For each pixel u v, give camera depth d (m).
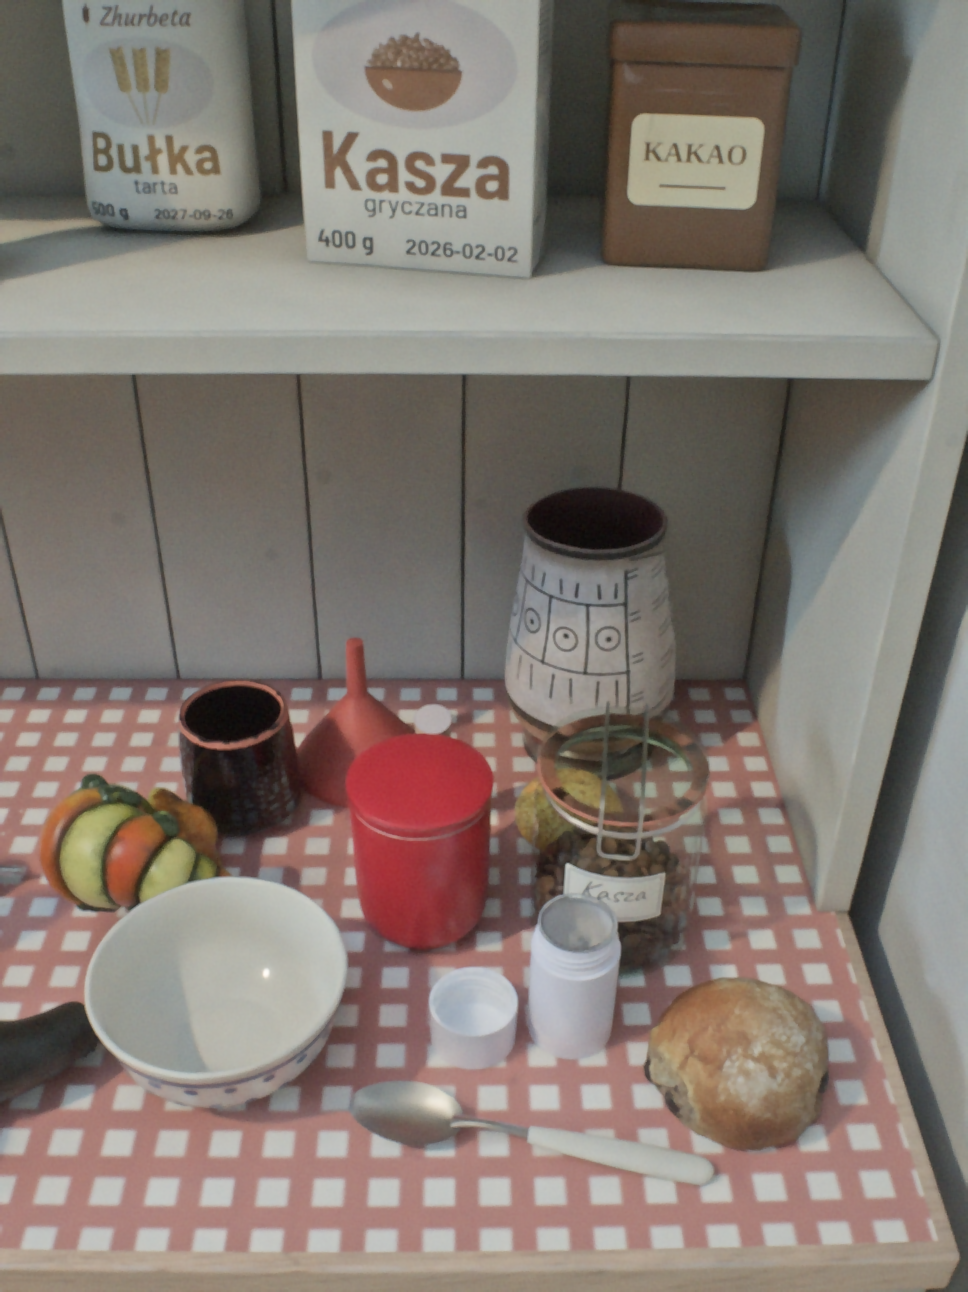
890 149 0.677
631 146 0.651
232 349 0.605
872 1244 0.635
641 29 0.617
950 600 0.733
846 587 0.765
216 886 0.748
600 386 0.891
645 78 0.632
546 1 0.611
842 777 0.772
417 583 0.981
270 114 0.782
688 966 0.788
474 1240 0.635
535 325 0.612
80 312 0.621
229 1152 0.674
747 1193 0.658
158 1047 0.713
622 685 0.877
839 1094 0.710
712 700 1.018
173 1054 0.715
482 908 0.793
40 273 0.671
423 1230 0.639
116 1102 0.699
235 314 0.620
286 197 0.798
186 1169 0.665
